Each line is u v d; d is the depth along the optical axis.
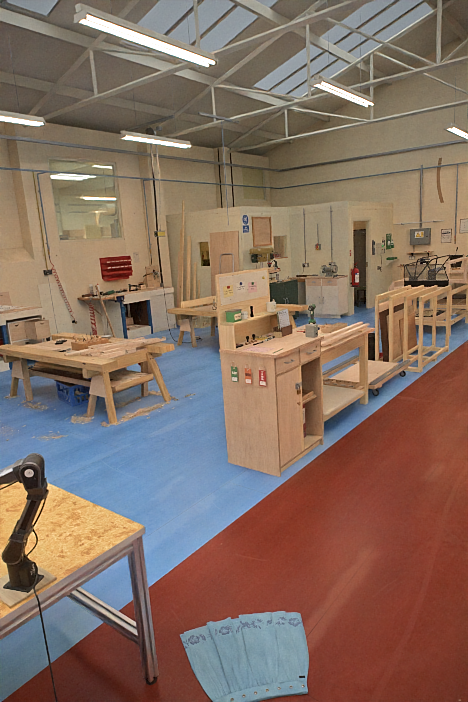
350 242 10.527
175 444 4.468
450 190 11.346
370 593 2.468
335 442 4.280
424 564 2.654
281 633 2.236
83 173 8.932
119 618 2.122
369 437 4.337
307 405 4.253
